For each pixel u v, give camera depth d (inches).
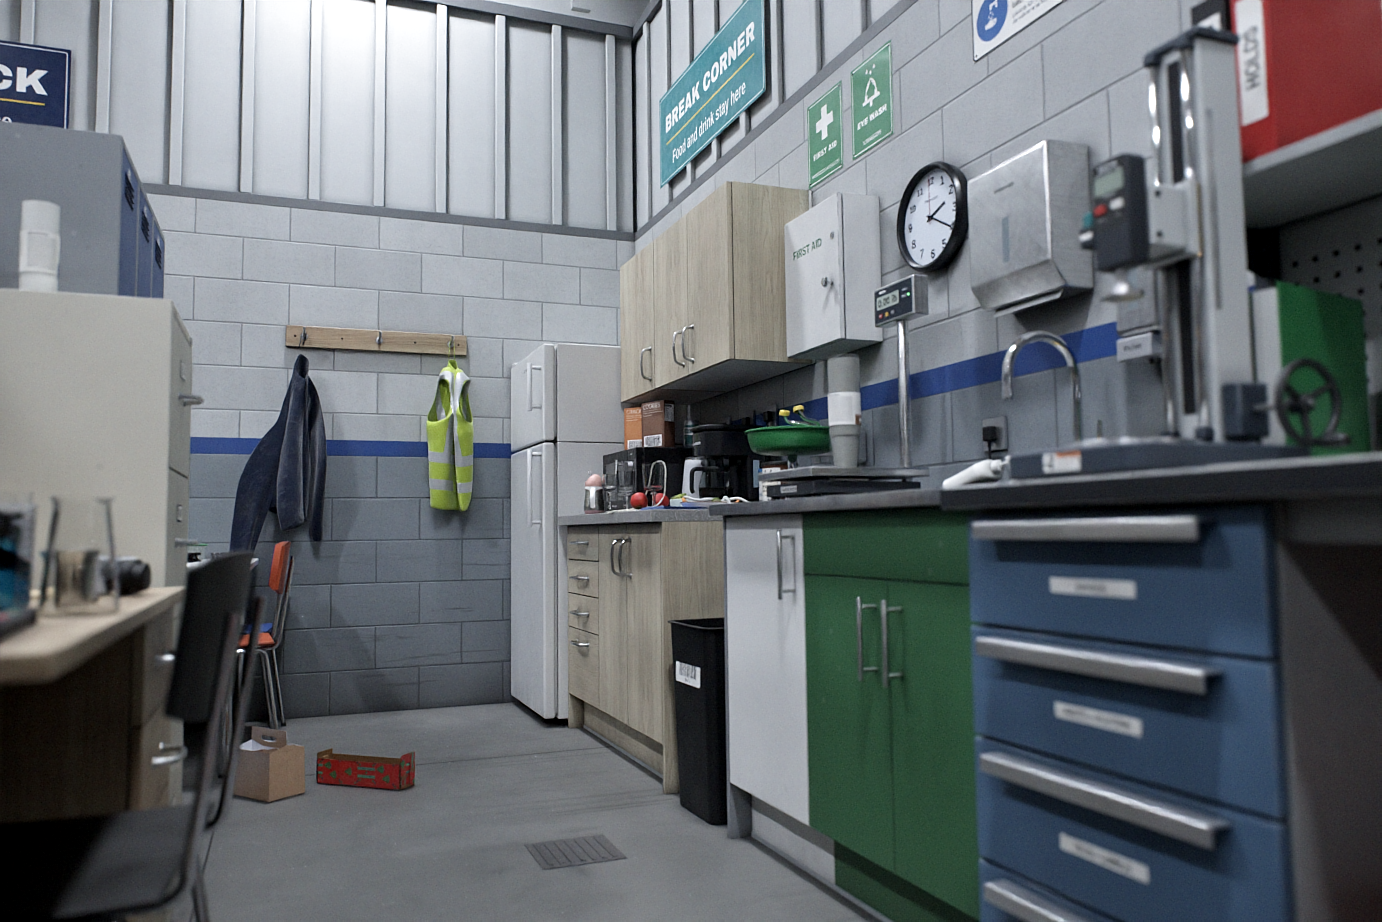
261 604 56.52
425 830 111.78
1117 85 88.28
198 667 44.56
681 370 149.95
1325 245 68.95
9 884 44.27
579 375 175.83
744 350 134.44
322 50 193.03
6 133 93.58
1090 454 52.65
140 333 79.04
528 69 208.00
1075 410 88.00
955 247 108.19
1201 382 57.07
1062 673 54.04
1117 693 50.44
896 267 120.21
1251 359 58.08
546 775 136.49
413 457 192.64
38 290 80.44
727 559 109.05
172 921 86.16
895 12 121.24
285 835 110.57
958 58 109.56
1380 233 65.47
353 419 189.09
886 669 76.96
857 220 122.50
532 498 179.66
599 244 209.72
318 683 183.50
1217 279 57.48
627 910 87.37
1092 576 52.13
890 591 79.44
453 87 201.92
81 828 52.69
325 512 186.07
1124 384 87.03
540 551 173.33
